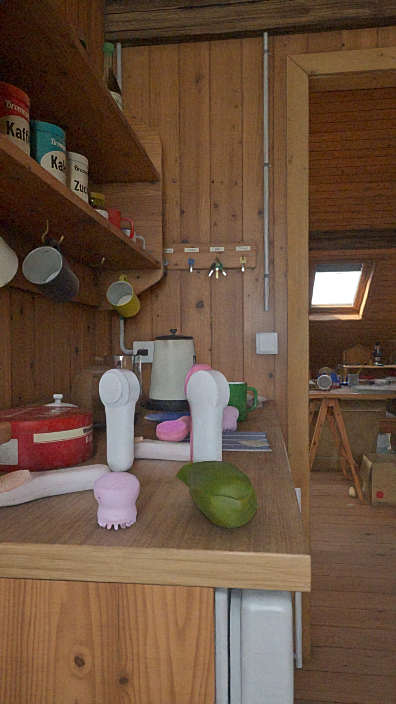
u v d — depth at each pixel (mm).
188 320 1808
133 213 1651
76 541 503
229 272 1787
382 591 2257
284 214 1762
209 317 1799
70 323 1440
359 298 6771
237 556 475
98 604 492
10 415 832
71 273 985
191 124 1795
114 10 1777
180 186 1803
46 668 500
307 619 1760
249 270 1779
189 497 644
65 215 965
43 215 965
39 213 950
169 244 1793
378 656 1793
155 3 1760
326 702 1566
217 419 698
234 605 516
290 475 749
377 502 3424
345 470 4080
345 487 3883
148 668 488
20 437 779
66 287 980
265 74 1743
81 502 628
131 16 1770
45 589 498
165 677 486
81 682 496
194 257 1783
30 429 780
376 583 2332
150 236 1646
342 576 2404
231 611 512
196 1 1745
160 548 485
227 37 1766
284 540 502
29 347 1186
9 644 504
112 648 491
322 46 1738
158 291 1819
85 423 845
